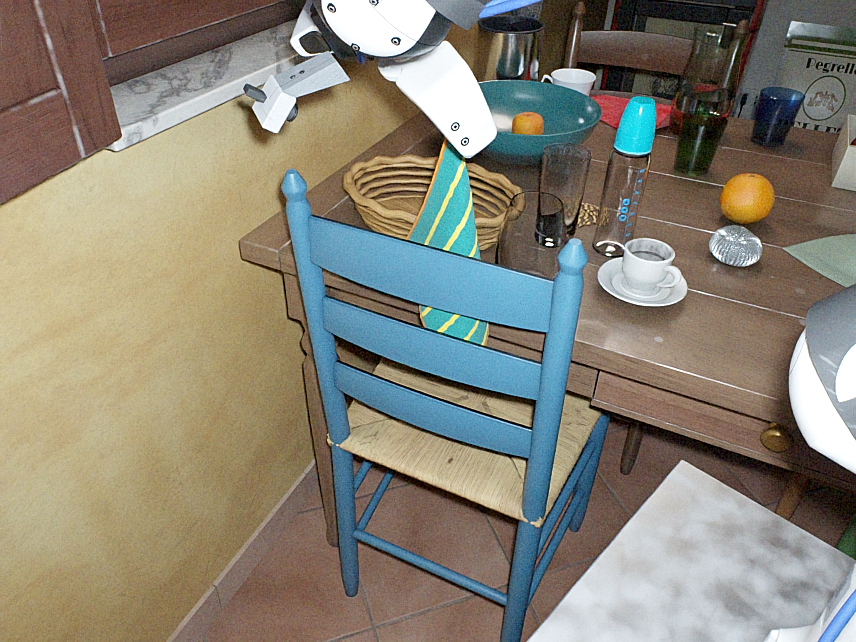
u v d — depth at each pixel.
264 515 1.412
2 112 0.580
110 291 0.873
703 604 0.605
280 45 1.045
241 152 1.028
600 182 1.178
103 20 0.796
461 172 0.728
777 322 0.865
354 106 1.287
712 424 0.880
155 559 1.118
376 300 1.028
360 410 1.152
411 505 1.551
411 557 1.210
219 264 1.054
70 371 0.852
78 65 0.644
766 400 0.759
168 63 0.954
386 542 1.232
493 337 0.965
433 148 1.278
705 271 0.957
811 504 1.586
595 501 1.574
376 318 0.862
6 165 0.591
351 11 0.421
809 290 0.924
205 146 0.956
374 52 0.451
